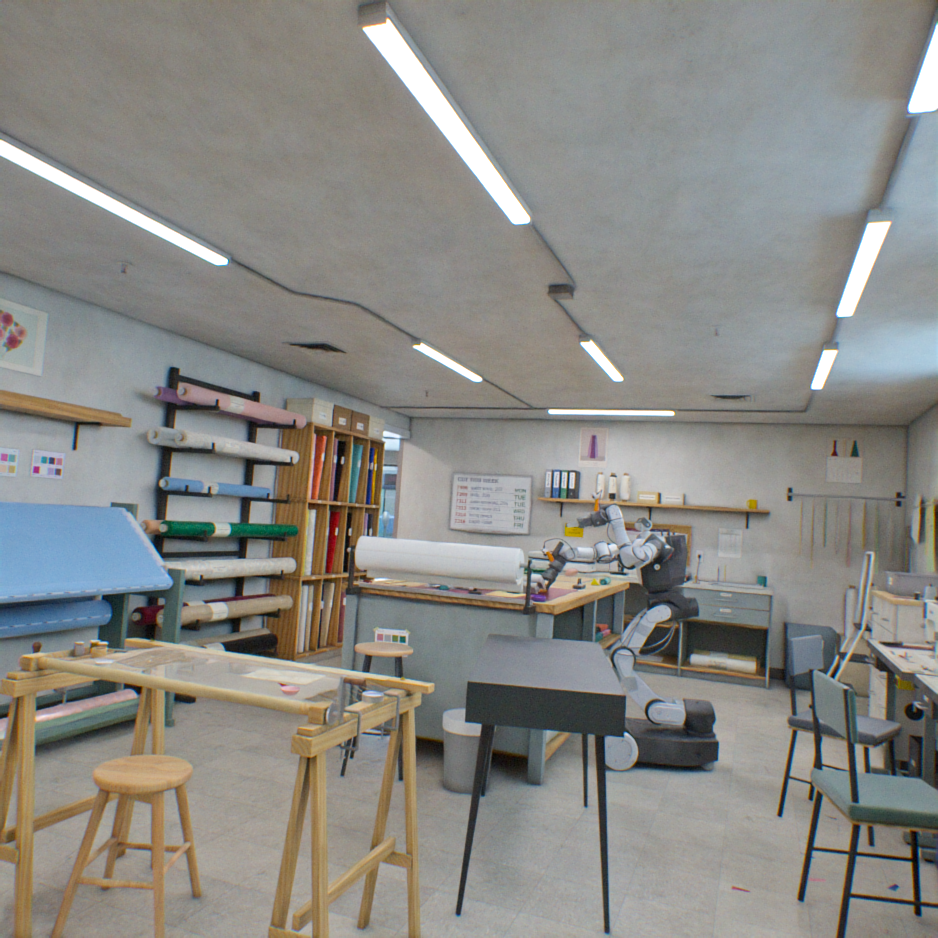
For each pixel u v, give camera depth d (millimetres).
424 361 5694
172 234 3222
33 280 4223
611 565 7957
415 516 8792
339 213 2979
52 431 4433
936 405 5976
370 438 7320
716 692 6487
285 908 1939
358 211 2947
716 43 1798
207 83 2119
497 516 8430
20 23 1904
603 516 4202
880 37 1737
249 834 3057
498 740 3987
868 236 2737
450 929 2451
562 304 3994
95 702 4296
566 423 8256
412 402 7779
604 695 2539
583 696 2545
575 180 2558
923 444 6397
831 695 2631
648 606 4493
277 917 1918
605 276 3506
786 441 7462
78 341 4576
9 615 3982
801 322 4024
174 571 4508
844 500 7238
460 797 3624
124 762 2478
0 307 4096
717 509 7391
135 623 4906
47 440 4404
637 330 4408
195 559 5604
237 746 4160
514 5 1714
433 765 4066
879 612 5089
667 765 4346
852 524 7197
